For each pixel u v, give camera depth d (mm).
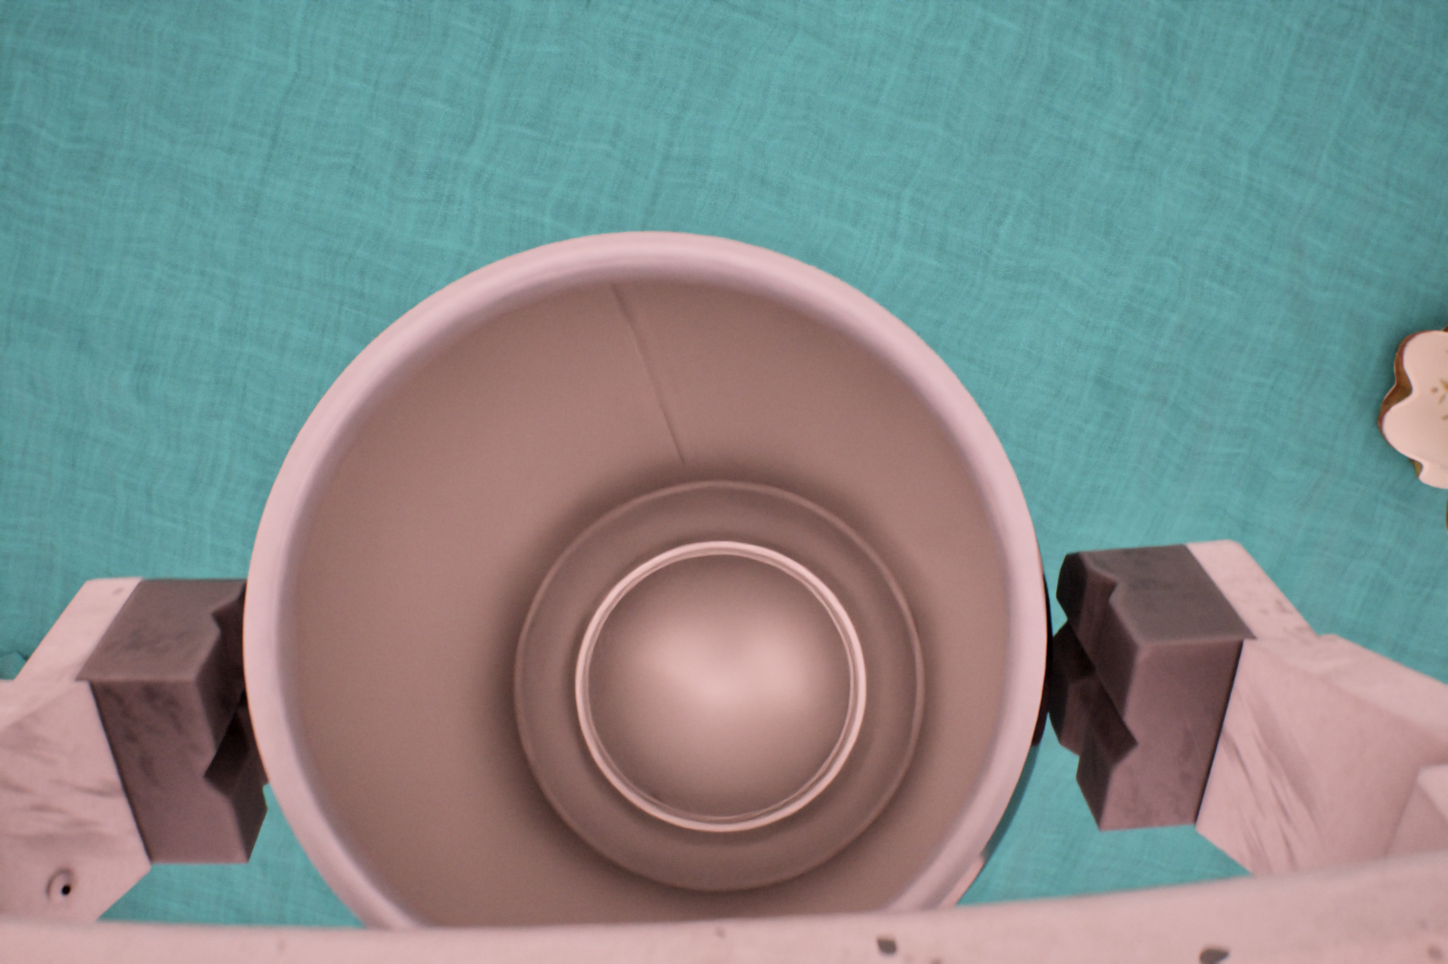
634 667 191
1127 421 346
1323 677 77
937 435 117
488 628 174
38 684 79
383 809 115
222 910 376
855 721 195
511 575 177
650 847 190
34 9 289
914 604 185
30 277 310
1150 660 83
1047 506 352
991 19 309
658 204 319
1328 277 337
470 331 93
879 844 161
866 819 186
